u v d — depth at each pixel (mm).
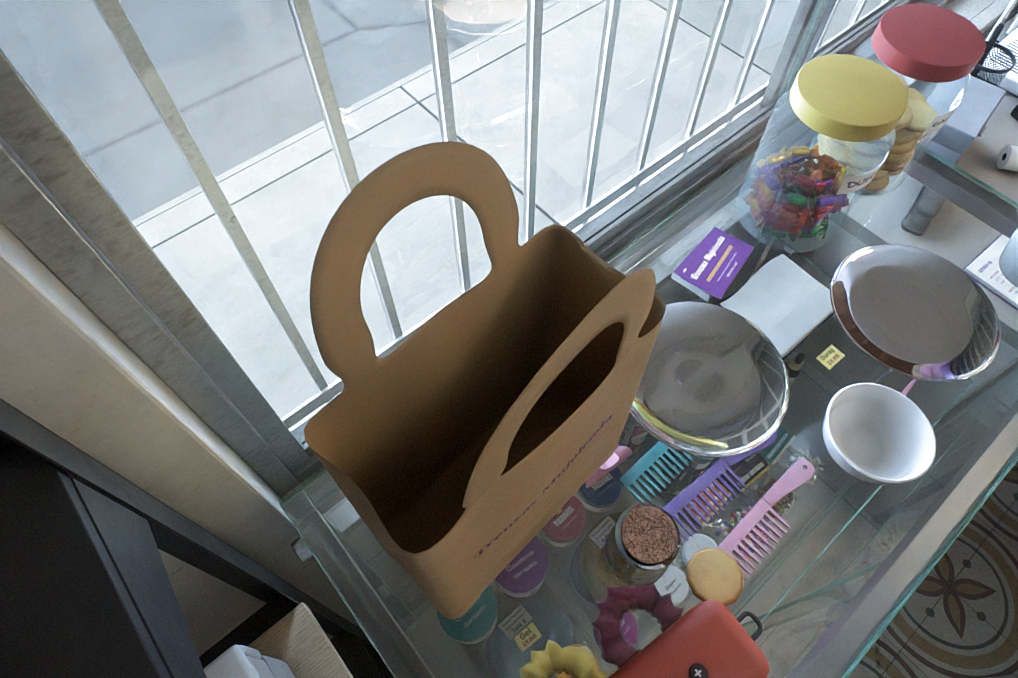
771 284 1059
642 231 1029
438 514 622
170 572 636
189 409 579
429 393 493
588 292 500
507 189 415
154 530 512
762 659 496
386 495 563
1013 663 1427
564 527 1083
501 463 337
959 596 1499
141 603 337
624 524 538
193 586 687
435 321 437
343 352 380
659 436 651
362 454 476
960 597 1498
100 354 404
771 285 1058
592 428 492
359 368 400
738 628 506
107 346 418
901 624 1467
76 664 306
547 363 281
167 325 509
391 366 428
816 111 638
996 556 1545
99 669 305
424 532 613
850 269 762
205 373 592
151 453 499
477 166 385
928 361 704
